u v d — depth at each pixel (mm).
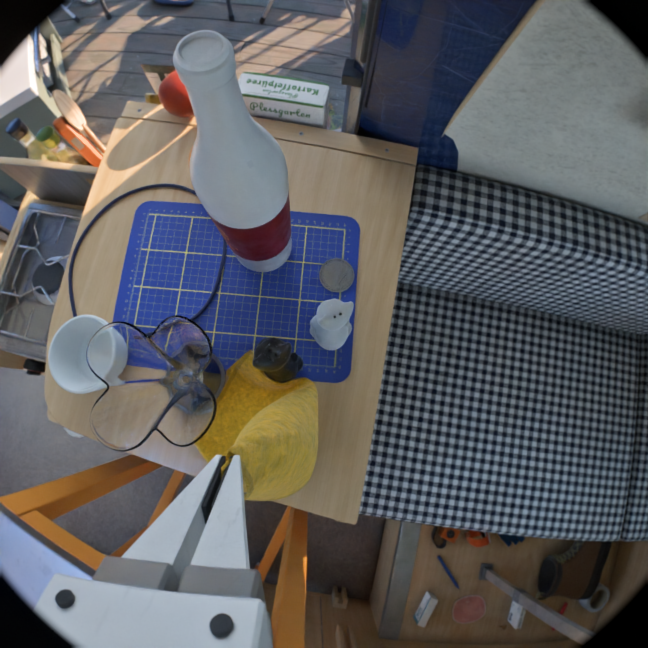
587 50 285
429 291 781
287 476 258
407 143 500
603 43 269
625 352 774
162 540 122
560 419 738
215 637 80
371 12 466
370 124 490
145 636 78
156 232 455
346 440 418
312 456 309
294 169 483
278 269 452
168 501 1124
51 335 426
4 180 1404
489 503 701
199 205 465
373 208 476
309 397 352
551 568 1085
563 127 399
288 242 412
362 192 480
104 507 1295
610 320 727
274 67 1713
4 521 353
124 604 86
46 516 438
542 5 256
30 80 1107
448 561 1094
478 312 776
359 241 467
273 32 1761
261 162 263
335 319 336
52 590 85
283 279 450
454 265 639
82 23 1757
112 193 466
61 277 592
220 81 189
